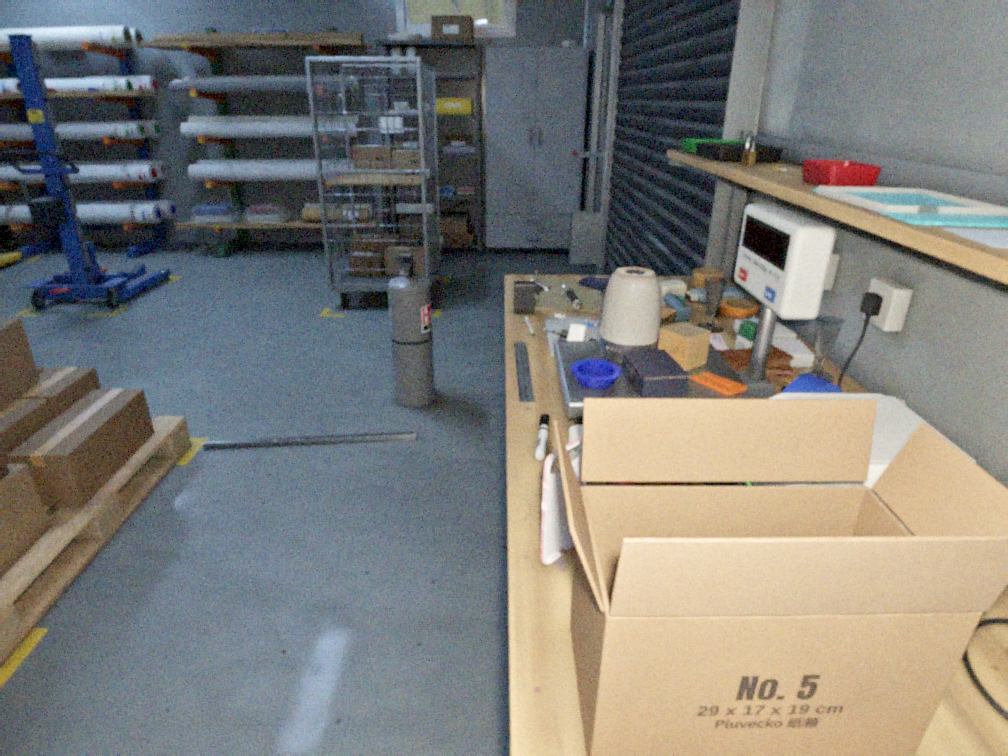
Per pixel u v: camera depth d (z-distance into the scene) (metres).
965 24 0.992
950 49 1.029
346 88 5.206
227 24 5.481
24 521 1.796
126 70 5.532
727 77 1.980
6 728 1.434
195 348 3.678
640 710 0.493
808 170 1.134
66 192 4.150
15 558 1.756
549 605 0.712
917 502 0.543
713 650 0.465
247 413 2.929
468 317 4.229
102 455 2.117
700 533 0.625
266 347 3.700
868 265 1.280
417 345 2.885
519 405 1.175
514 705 0.592
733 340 1.501
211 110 5.786
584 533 0.485
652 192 2.932
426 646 1.693
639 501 0.608
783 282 1.003
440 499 2.319
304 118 5.574
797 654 0.468
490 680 1.595
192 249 6.066
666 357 1.118
